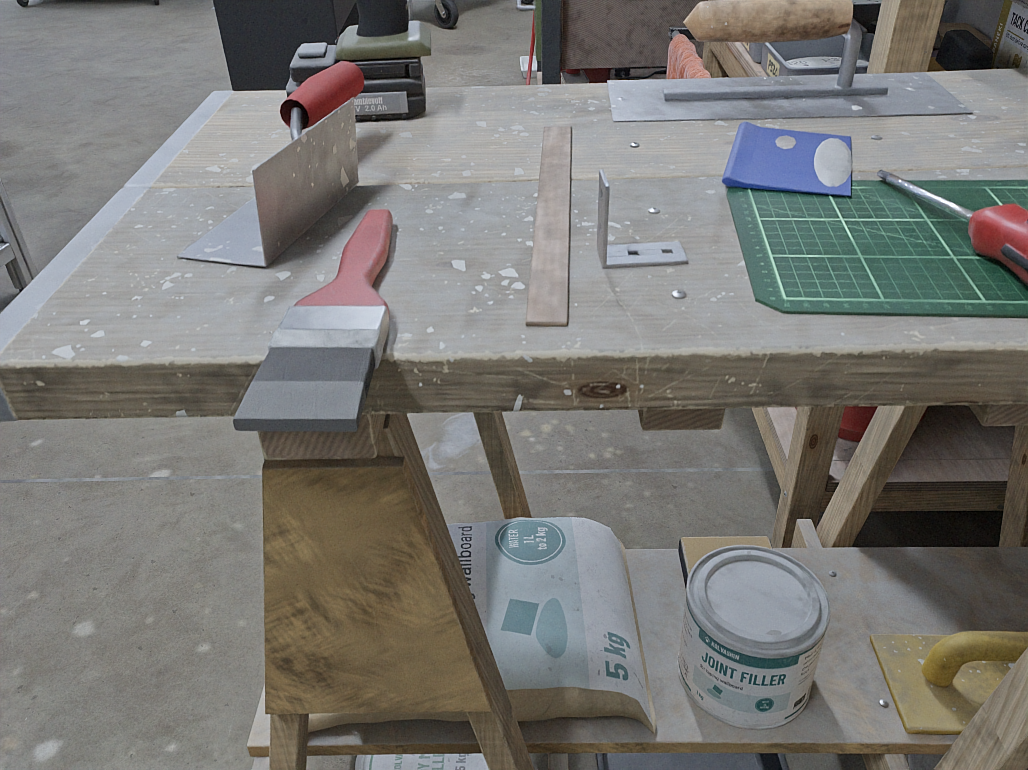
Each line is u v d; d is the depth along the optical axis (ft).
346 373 1.312
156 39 13.006
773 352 1.419
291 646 2.006
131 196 1.995
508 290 1.597
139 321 1.541
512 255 1.712
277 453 1.592
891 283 1.562
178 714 3.671
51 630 4.054
